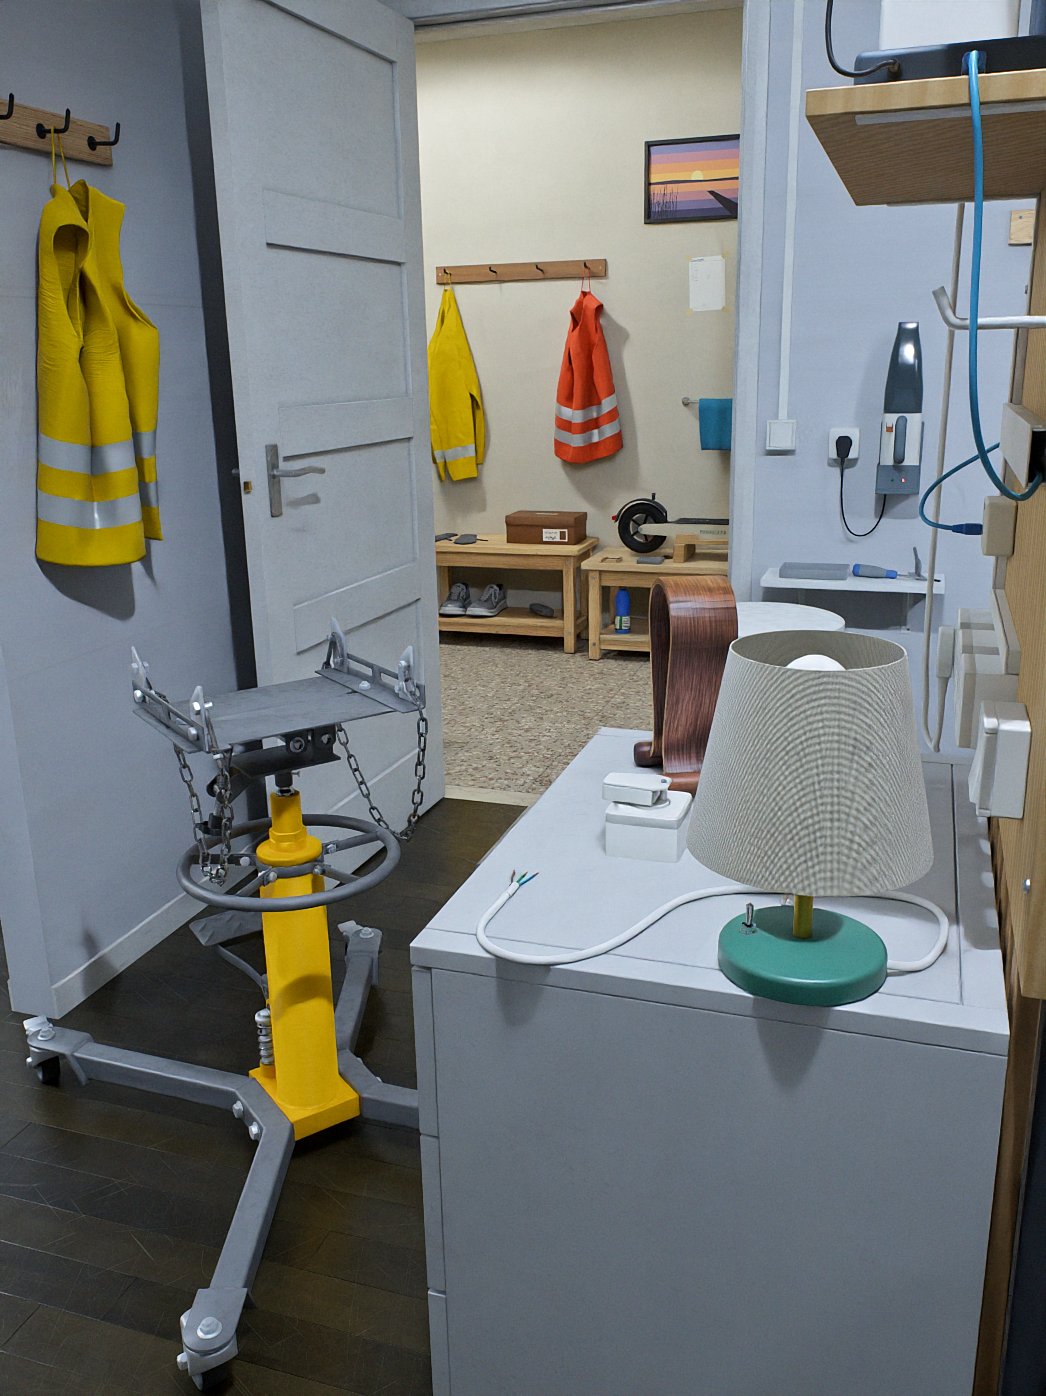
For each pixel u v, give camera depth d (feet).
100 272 7.184
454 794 11.495
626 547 17.233
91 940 7.976
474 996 3.042
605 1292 3.160
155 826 8.571
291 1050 6.130
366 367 9.378
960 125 2.509
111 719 8.015
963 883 3.348
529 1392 3.340
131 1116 6.673
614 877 3.433
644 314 16.327
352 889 5.608
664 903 3.264
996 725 2.772
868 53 2.531
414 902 9.228
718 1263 3.019
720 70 15.212
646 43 15.408
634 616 17.528
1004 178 3.313
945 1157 2.739
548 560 16.588
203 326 8.705
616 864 3.520
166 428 8.369
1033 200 8.533
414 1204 5.932
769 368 9.422
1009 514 3.665
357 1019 7.055
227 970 8.255
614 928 3.127
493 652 16.994
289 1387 4.889
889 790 2.566
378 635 9.932
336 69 8.612
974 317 2.349
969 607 9.416
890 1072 2.727
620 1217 3.079
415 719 10.743
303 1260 5.578
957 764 4.310
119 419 7.185
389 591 9.959
